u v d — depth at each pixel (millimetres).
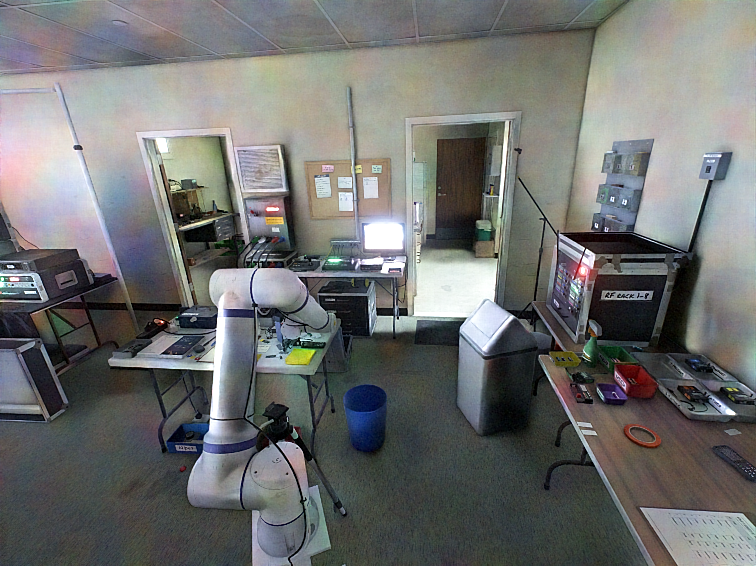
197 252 6584
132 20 2411
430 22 2638
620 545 1654
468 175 7125
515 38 3013
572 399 1520
